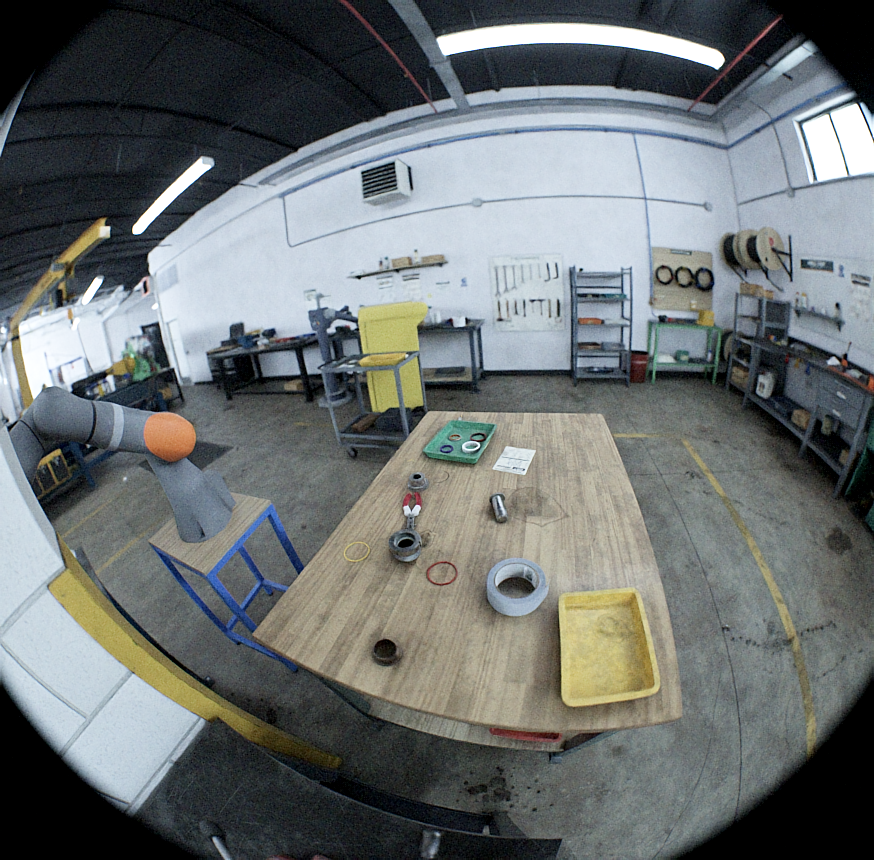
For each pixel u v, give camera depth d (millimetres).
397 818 147
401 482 920
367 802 342
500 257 4001
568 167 3237
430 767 561
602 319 3698
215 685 772
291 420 3868
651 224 3172
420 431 1240
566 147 3117
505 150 3384
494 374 4706
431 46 1604
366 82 2554
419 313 2975
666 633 341
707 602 919
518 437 1101
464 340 4651
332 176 4179
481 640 428
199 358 6850
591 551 572
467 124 3291
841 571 477
